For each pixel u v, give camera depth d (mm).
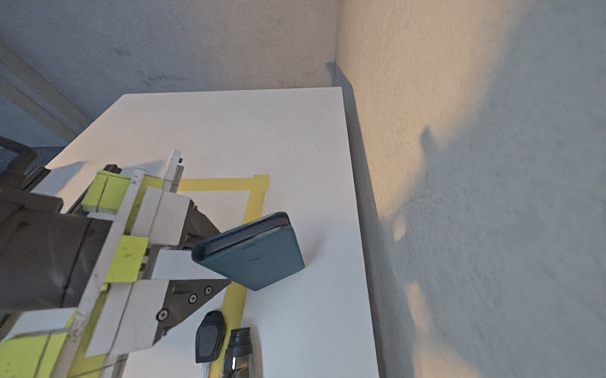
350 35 647
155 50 1262
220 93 614
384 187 314
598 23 71
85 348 114
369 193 413
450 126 153
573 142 78
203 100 594
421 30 195
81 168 445
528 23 95
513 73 102
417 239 207
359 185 520
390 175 286
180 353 246
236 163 434
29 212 111
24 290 99
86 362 112
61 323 270
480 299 125
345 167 414
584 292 76
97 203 145
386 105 300
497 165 112
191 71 1364
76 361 110
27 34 1201
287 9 1088
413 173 215
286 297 277
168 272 303
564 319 82
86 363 112
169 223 155
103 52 1275
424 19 189
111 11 1106
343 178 397
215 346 238
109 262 117
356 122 554
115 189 154
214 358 232
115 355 116
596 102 72
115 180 156
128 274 122
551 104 86
